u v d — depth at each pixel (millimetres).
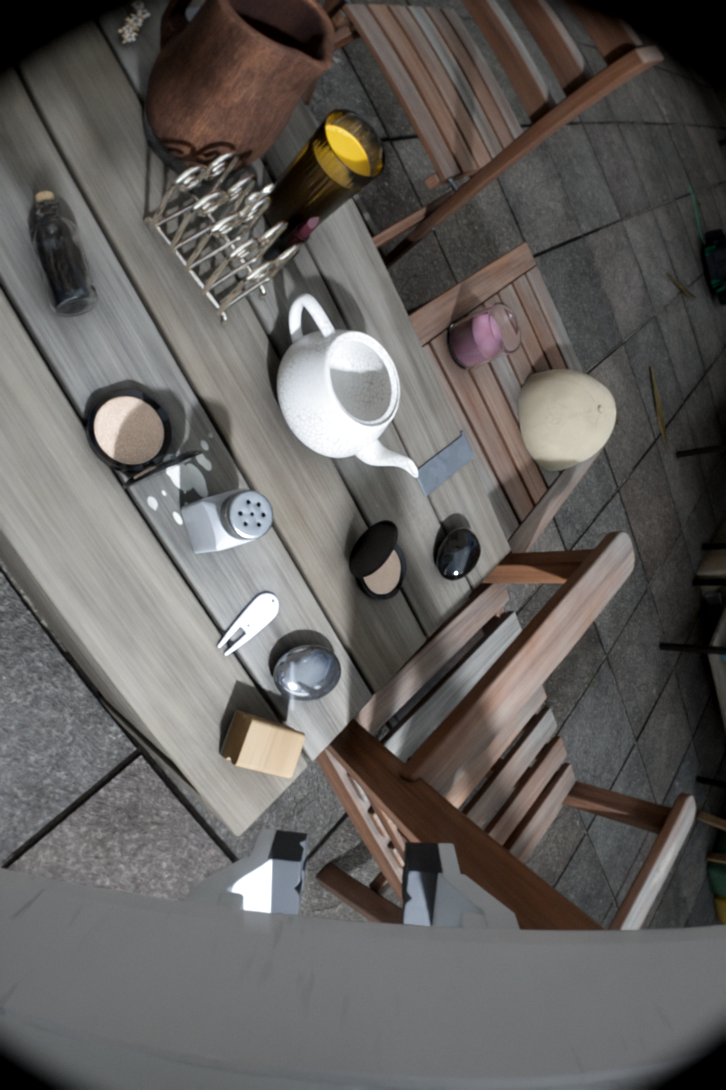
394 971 95
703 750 2592
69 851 874
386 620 621
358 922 109
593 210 2085
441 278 1486
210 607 494
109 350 443
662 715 2272
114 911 104
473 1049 78
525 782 995
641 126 2549
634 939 103
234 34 335
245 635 508
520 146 654
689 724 2474
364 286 616
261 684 523
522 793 982
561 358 1049
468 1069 74
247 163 470
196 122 407
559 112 565
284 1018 82
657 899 2281
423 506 662
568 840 1800
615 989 89
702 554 2604
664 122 2812
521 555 891
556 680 1762
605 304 2084
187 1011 82
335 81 1278
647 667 2181
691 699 2483
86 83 422
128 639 448
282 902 143
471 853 404
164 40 403
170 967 91
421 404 666
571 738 1813
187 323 486
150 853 959
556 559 819
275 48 344
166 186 473
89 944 94
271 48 343
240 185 420
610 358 2075
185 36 360
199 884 126
